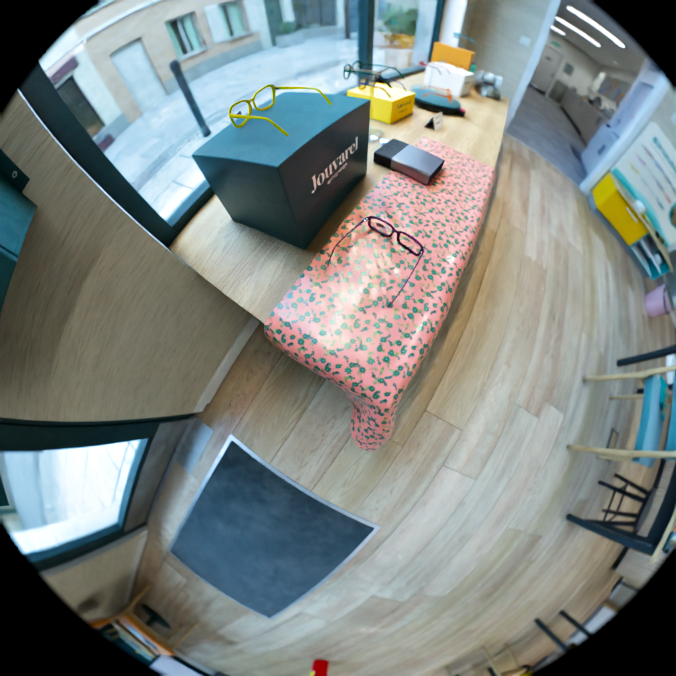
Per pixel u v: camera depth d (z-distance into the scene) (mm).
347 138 348
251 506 679
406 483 712
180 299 471
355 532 646
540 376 803
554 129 1770
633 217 724
